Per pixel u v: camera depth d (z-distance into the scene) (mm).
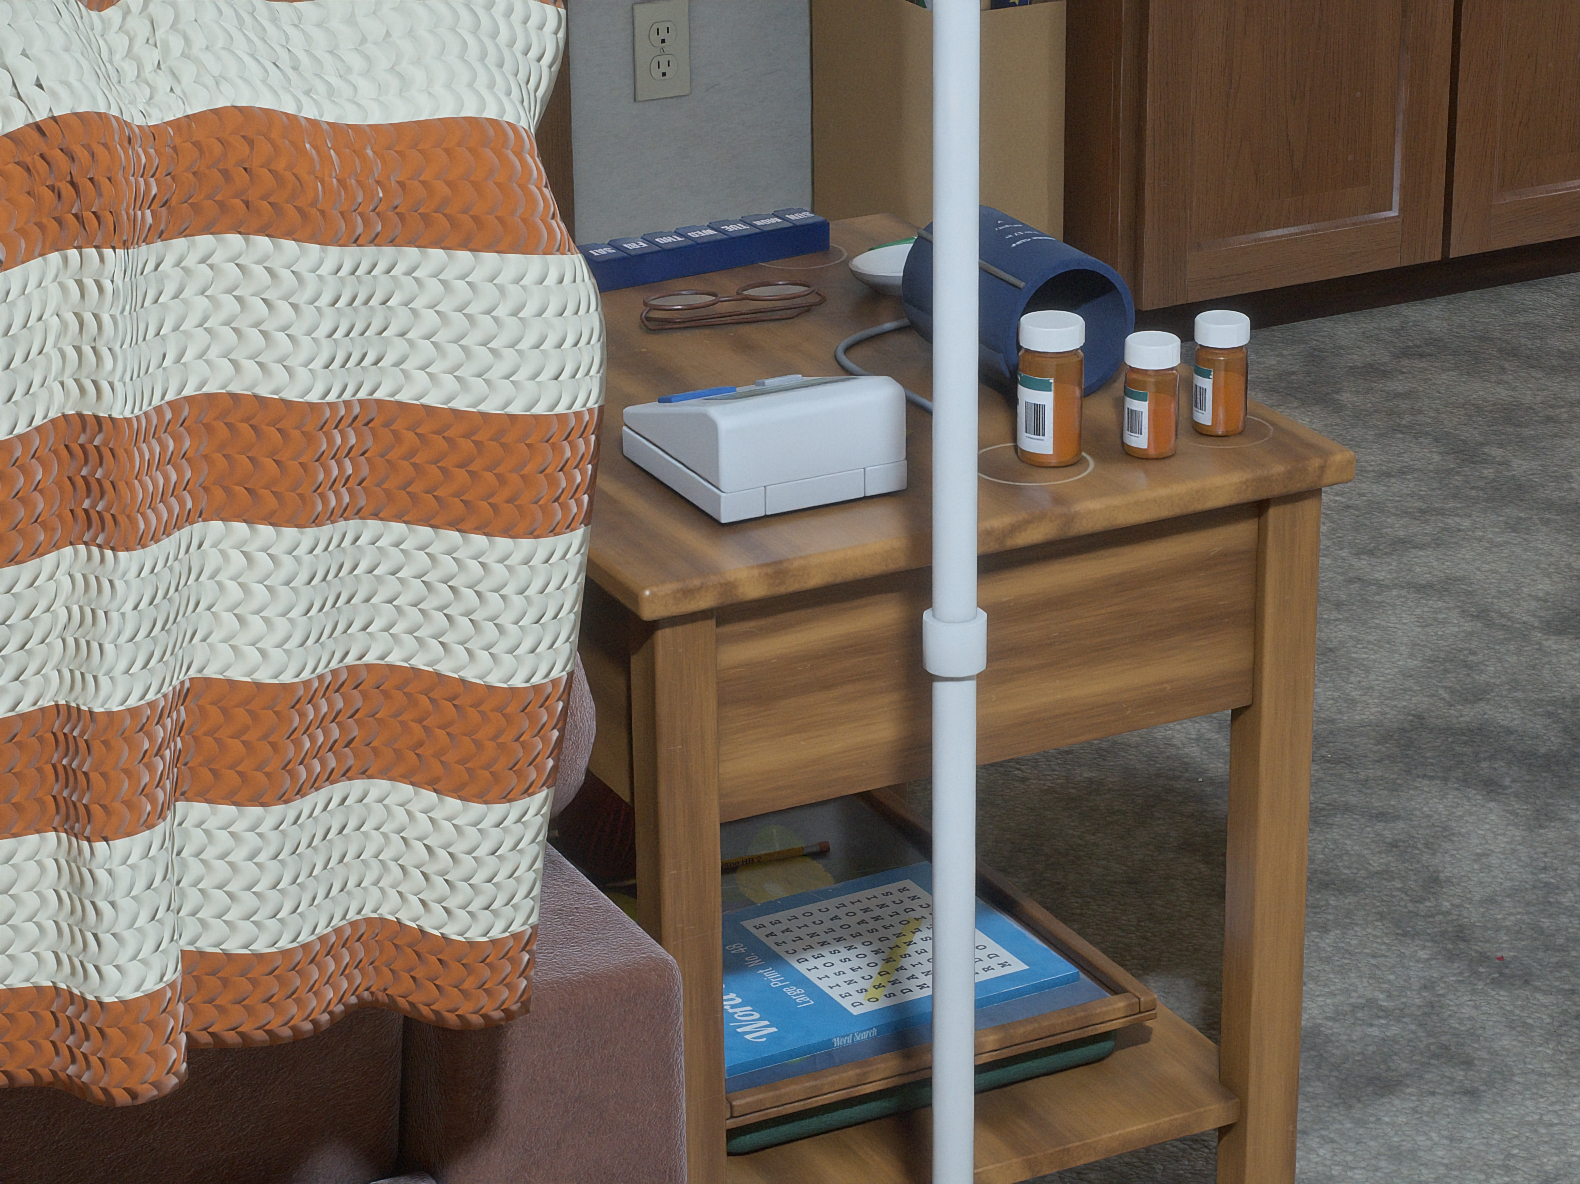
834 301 2806
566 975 2123
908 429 2556
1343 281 4774
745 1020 2675
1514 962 3219
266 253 1782
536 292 1840
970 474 2196
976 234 2151
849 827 2974
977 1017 2693
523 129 1839
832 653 2411
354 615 1873
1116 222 4514
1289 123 4550
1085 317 2644
